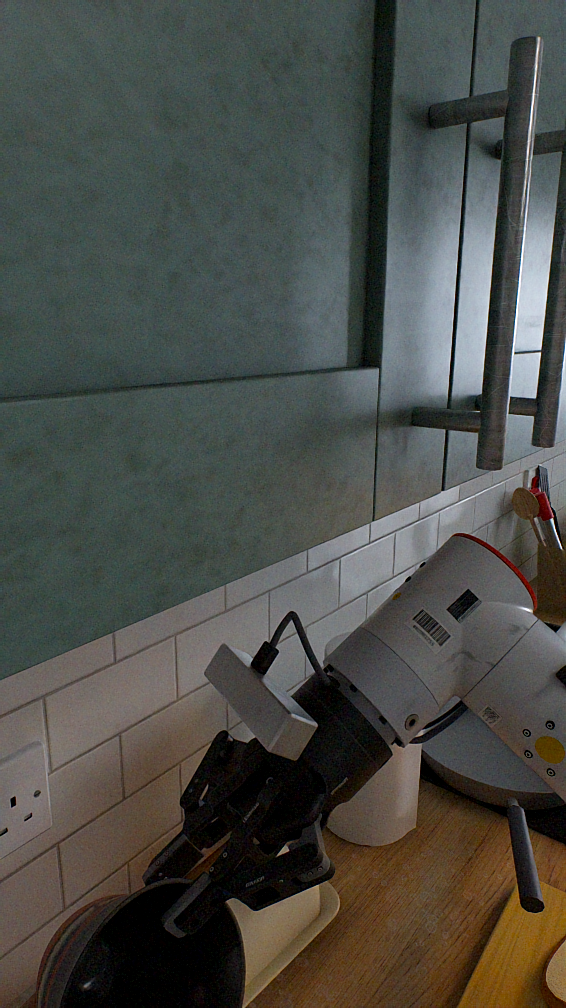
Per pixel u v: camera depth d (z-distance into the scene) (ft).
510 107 0.864
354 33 0.819
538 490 4.636
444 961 2.149
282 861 1.303
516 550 4.897
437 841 2.643
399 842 2.637
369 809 2.571
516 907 2.286
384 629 1.493
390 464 1.018
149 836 2.321
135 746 2.194
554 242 1.087
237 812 1.469
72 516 0.589
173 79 0.625
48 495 0.567
